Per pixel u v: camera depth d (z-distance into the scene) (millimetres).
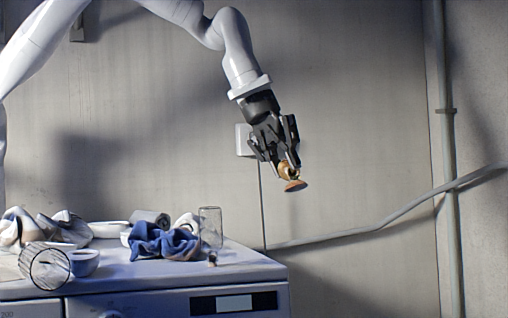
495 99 1616
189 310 1132
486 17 1635
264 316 1146
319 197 1831
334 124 1843
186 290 1133
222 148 1805
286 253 1814
